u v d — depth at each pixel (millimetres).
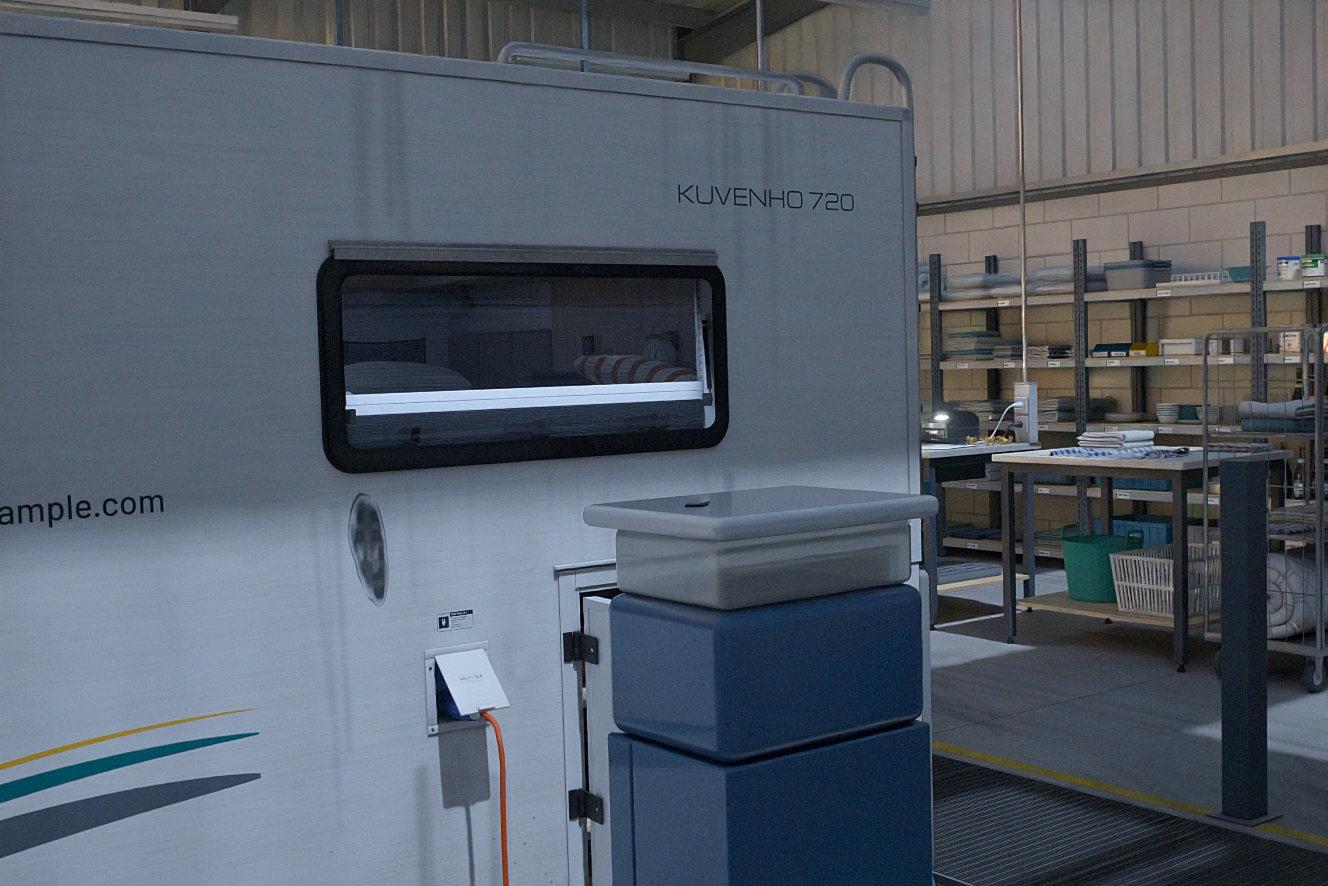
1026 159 10343
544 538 3072
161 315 2598
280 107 2715
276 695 2740
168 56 2592
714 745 1554
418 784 2917
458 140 2931
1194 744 5215
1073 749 5203
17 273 2455
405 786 2900
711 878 1570
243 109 2674
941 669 6601
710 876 1571
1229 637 4348
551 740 3095
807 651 1600
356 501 2824
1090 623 7599
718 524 1514
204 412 2647
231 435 2678
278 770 2746
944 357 10387
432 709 2926
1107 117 9788
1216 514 9253
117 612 2567
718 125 3311
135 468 2578
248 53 2671
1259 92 8932
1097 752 5154
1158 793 4653
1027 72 10292
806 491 1794
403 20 11559
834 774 1628
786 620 1583
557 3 11931
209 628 2663
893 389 3651
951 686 6257
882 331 3624
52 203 2485
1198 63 9251
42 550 2491
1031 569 7963
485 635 2997
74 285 2510
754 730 1559
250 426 2698
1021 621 7718
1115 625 7521
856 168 3559
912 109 3787
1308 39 8640
